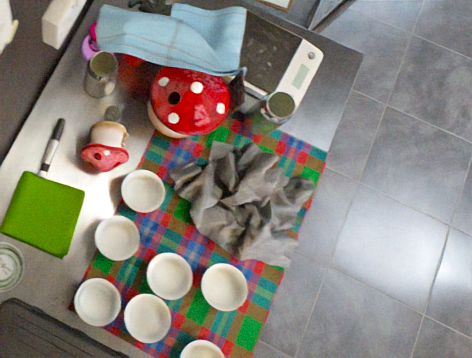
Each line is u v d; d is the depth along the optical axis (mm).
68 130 1045
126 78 1076
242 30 1062
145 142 1035
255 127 994
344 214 1774
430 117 1868
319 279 1714
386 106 1883
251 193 931
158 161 1022
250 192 927
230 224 954
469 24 1972
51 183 1004
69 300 951
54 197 995
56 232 973
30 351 812
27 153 1033
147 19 986
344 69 1072
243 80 939
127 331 932
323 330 1668
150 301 930
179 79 926
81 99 1064
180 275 944
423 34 1964
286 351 1652
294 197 954
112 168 965
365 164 1823
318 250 1741
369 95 1897
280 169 954
